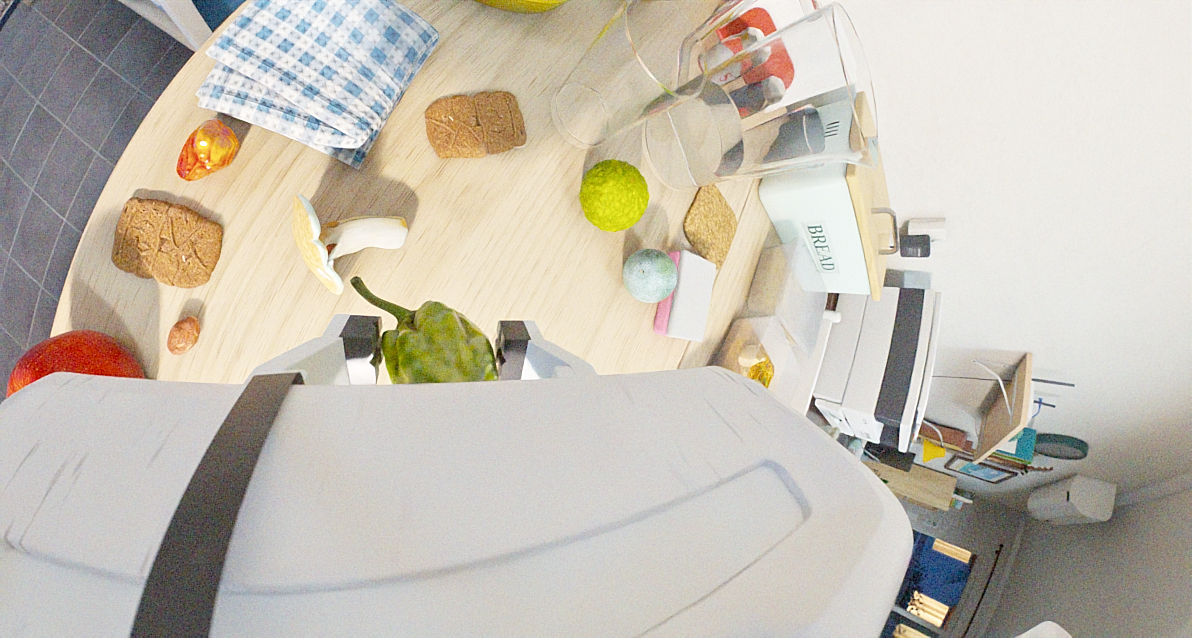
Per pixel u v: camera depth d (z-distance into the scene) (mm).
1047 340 414
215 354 125
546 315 247
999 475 1183
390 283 182
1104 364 292
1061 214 241
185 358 114
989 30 167
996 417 670
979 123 265
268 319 143
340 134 140
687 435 65
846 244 379
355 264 169
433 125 177
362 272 172
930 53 245
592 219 230
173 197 101
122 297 87
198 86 96
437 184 190
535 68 214
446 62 179
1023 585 1004
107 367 69
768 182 391
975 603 1422
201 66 94
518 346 101
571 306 258
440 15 169
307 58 119
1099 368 310
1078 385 395
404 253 184
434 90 178
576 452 53
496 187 212
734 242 383
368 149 160
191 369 117
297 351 63
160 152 91
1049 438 606
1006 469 1076
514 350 101
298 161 141
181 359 113
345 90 135
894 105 341
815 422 717
